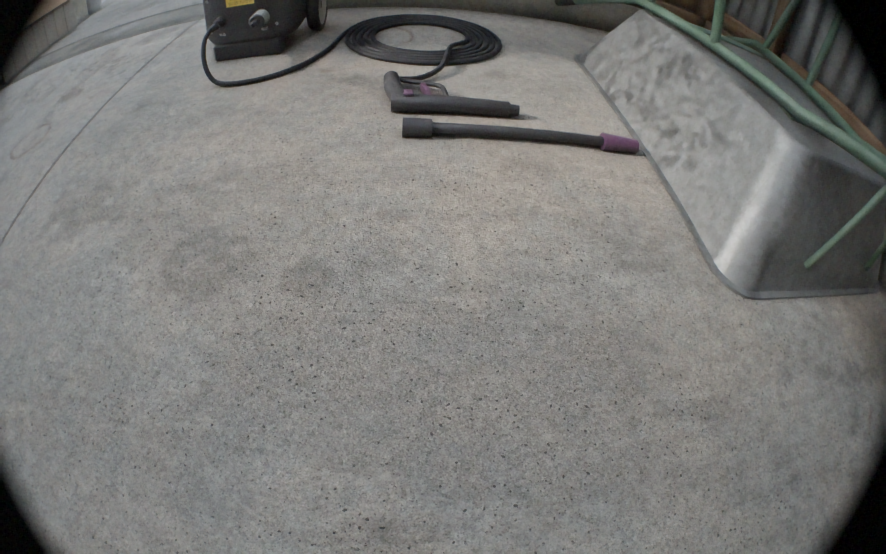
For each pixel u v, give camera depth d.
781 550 0.264
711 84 0.572
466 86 0.790
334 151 0.619
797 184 0.434
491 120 0.707
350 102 0.721
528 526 0.312
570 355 0.424
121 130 0.669
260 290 0.449
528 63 0.906
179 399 0.356
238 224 0.511
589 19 1.197
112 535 0.250
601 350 0.430
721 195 0.533
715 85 0.564
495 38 0.987
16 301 0.391
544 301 0.467
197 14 1.227
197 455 0.324
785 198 0.446
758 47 0.787
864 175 0.429
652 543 0.295
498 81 0.819
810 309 0.487
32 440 0.282
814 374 0.410
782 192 0.447
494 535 0.306
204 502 0.296
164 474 0.305
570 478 0.341
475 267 0.491
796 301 0.495
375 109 0.707
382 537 0.300
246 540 0.282
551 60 0.939
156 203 0.531
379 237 0.511
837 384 0.398
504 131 0.653
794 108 0.461
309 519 0.303
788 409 0.379
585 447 0.360
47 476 0.264
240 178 0.571
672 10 1.139
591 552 0.294
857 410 0.366
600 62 0.880
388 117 0.691
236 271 0.463
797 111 0.456
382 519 0.310
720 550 0.280
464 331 0.436
